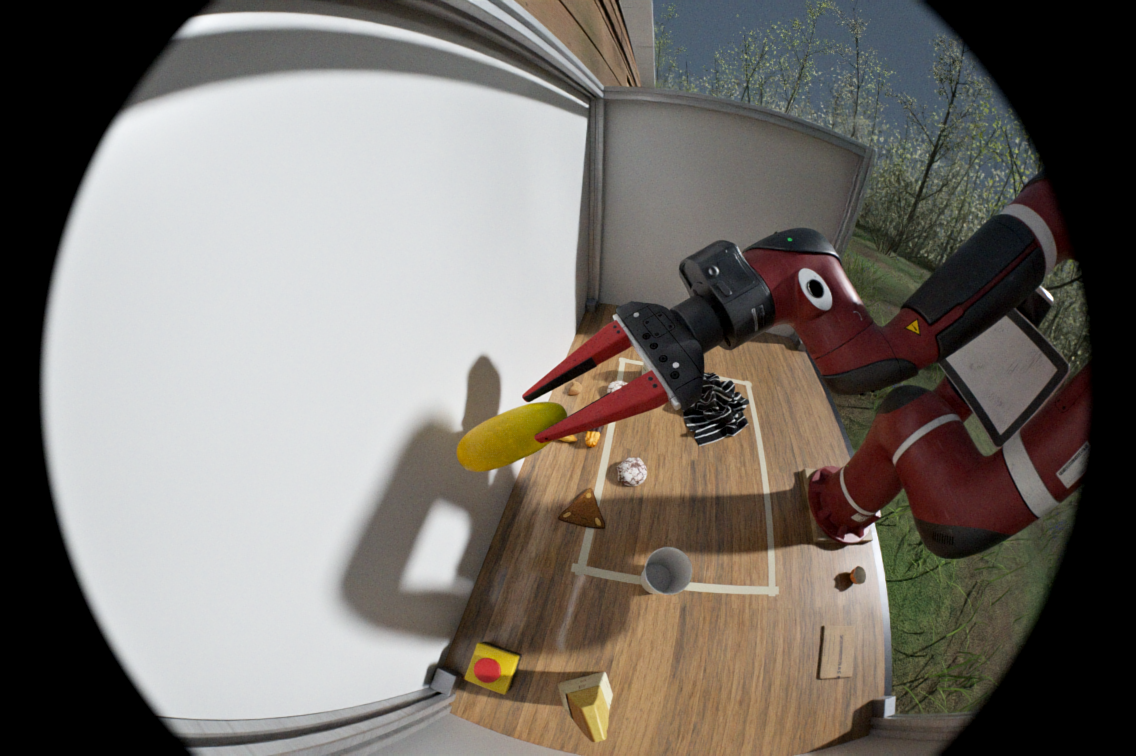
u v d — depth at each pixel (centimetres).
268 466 12.2
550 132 43.2
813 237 21.9
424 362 27.2
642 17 18.3
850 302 20.7
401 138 16.4
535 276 52.8
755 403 76.1
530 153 38.4
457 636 39.1
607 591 45.6
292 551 13.4
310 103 8.6
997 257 7.8
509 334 46.5
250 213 8.5
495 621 41.6
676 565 44.2
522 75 28.4
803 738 18.9
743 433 69.0
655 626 40.3
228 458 9.6
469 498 41.2
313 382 15.4
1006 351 12.7
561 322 78.1
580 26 47.3
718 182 71.9
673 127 64.3
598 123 66.3
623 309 31.5
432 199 22.5
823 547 45.3
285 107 7.4
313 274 13.8
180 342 6.6
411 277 22.9
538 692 32.8
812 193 62.5
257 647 8.6
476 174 27.6
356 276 17.2
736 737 23.1
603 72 79.8
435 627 32.9
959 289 12.0
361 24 7.8
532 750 23.7
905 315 17.8
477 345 37.2
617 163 76.7
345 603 17.7
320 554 15.9
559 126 46.4
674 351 26.1
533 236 47.8
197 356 7.6
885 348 18.6
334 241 14.6
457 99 20.0
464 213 27.8
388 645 22.6
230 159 6.2
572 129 54.0
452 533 37.0
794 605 38.4
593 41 59.0
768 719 24.0
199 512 7.4
